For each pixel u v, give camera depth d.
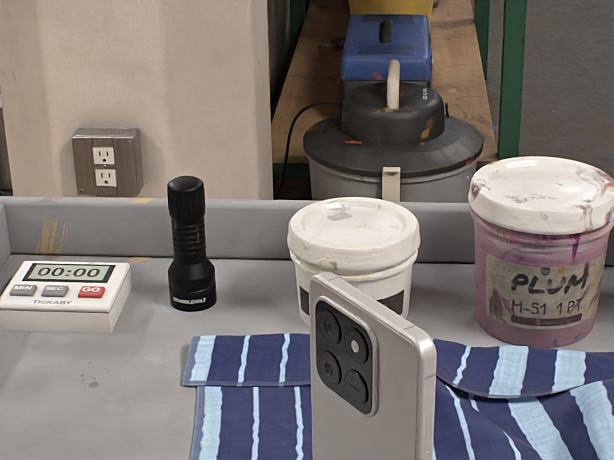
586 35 4.239
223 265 0.867
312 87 3.100
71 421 0.688
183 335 0.776
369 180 2.182
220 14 1.962
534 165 0.779
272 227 0.860
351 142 2.240
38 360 0.750
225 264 0.868
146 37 1.903
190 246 0.789
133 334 0.778
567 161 0.777
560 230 0.708
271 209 0.854
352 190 2.215
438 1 3.815
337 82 3.134
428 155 2.194
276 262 0.870
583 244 0.721
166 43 1.911
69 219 0.870
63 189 2.033
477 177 0.755
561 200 0.725
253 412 0.692
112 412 0.696
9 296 0.786
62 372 0.737
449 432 0.651
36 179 2.087
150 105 1.953
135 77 1.934
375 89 2.303
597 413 0.635
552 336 0.749
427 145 2.221
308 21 3.690
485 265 0.750
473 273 0.849
